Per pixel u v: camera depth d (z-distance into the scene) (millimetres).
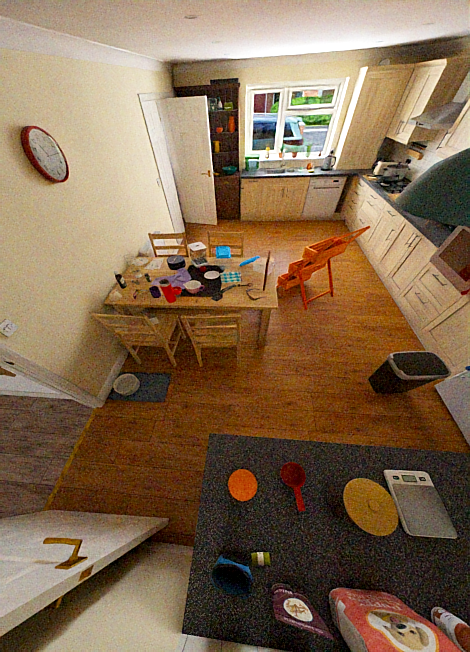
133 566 1064
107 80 1907
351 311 2714
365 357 2257
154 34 1526
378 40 2373
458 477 863
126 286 2072
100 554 781
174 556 1237
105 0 933
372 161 3766
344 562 724
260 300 1857
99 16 1115
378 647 474
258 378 2150
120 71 2081
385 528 639
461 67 2432
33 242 1324
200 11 1139
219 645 613
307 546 753
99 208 1883
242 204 4348
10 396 2139
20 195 1237
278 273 3332
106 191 1962
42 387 1878
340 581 697
